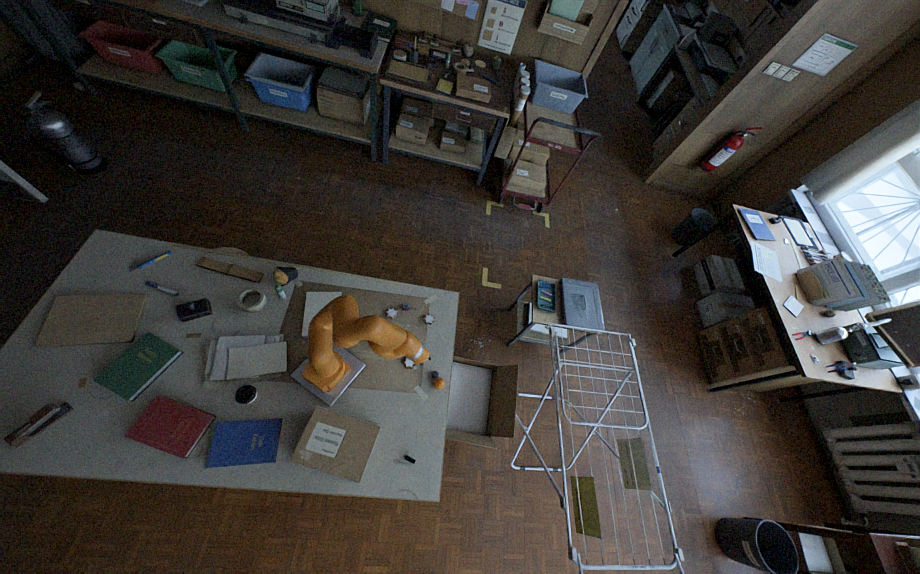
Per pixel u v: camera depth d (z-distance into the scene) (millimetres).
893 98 2493
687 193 3846
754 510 2290
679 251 3199
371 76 2312
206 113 2800
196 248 1479
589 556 1934
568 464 2148
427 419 1369
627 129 4233
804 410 2792
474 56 2694
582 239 3130
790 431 2661
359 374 1389
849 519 2422
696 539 2114
